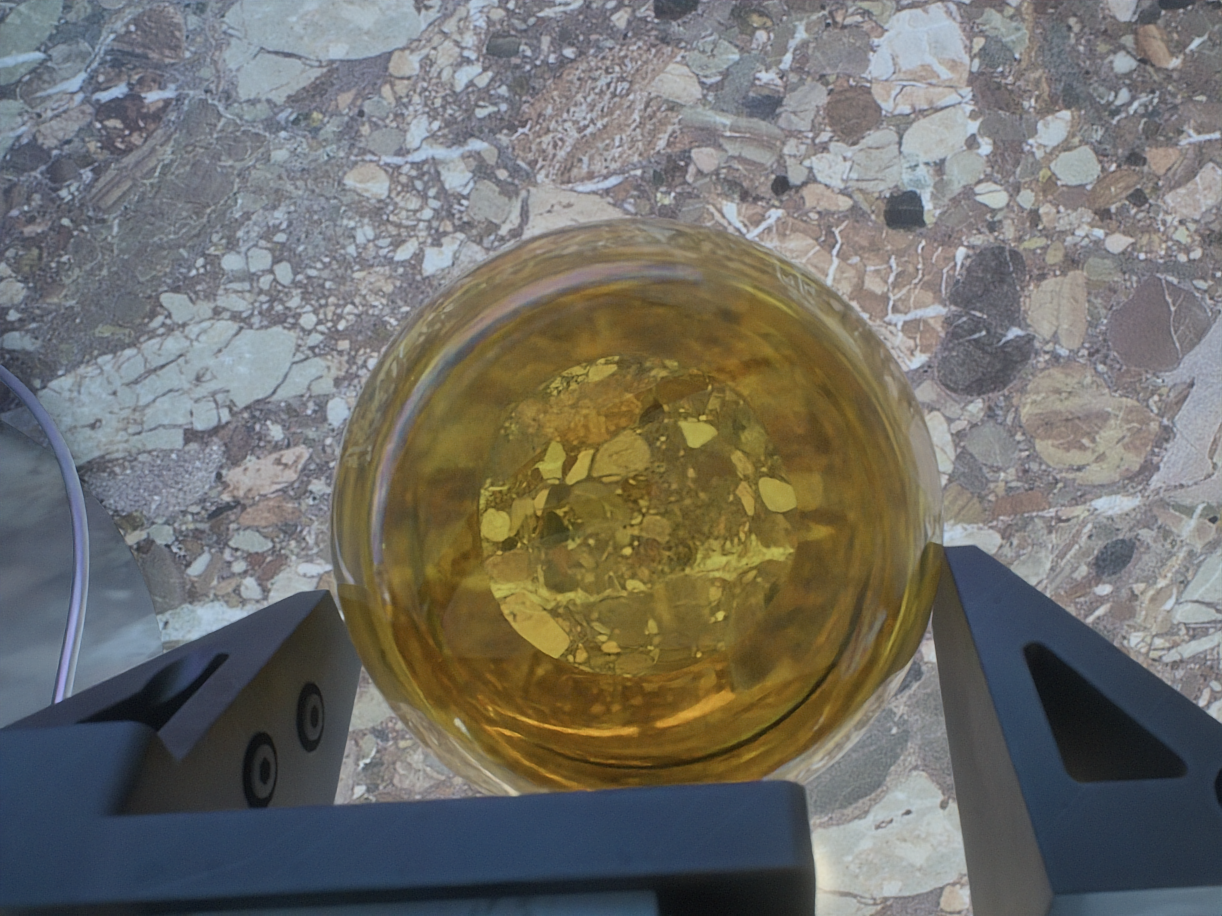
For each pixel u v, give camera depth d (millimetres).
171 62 430
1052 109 448
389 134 435
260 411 431
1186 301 450
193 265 430
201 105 431
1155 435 449
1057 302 447
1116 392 448
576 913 77
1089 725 117
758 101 442
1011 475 446
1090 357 448
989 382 446
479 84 436
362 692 433
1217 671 450
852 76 444
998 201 446
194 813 83
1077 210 448
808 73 443
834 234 443
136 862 81
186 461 430
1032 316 447
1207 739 106
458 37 436
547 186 437
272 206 432
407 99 435
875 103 444
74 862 81
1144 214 449
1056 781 105
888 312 444
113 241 429
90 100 429
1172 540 449
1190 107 451
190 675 118
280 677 119
